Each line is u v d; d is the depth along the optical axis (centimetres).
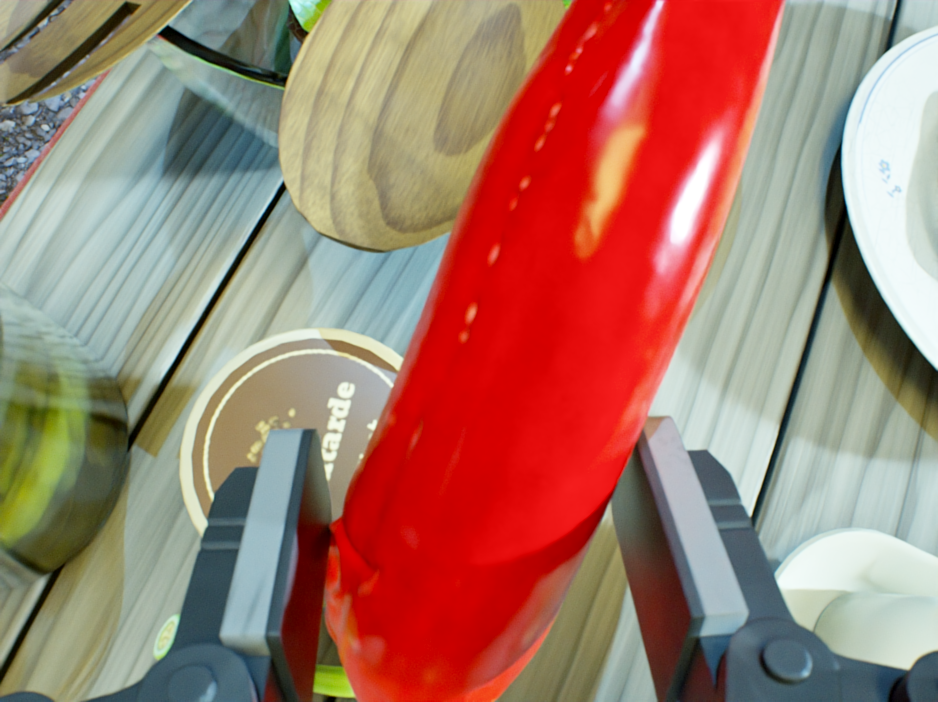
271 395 16.5
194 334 26.3
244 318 26.0
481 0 17.2
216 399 16.4
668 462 10.1
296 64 15.9
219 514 10.0
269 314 26.1
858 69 29.5
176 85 29.5
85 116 29.0
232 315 26.1
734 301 26.0
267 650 8.2
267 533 9.2
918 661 7.4
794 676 7.2
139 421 25.0
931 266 24.7
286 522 9.3
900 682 7.5
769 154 28.1
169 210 27.5
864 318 25.8
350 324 25.9
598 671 22.0
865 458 24.1
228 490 10.3
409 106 16.3
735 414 24.7
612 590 22.8
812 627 21.7
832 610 21.3
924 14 30.7
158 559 23.3
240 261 27.4
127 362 25.5
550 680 22.0
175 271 26.6
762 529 23.4
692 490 9.6
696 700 8.4
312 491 10.5
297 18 25.1
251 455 16.0
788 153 28.1
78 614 22.7
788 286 26.2
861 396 24.9
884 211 25.1
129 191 27.8
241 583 8.6
